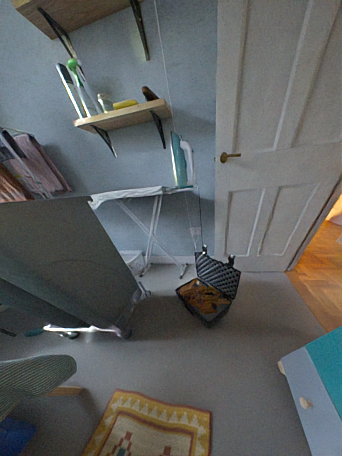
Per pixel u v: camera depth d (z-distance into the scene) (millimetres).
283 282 1213
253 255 1235
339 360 330
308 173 762
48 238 440
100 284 656
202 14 564
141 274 1507
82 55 682
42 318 690
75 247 529
